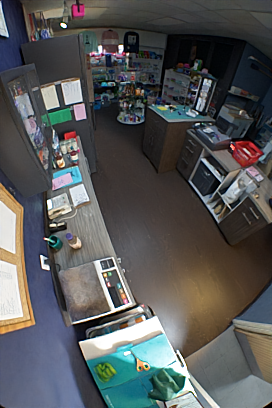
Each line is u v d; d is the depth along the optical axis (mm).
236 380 787
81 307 674
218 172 1878
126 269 1729
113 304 716
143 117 3797
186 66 3187
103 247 1001
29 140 554
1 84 300
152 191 2449
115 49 3156
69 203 1192
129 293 830
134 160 2875
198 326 1303
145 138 2630
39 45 789
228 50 2099
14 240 522
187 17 1402
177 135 2058
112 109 4446
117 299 746
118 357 572
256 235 2024
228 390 721
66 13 965
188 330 1282
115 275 847
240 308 1380
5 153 511
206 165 1964
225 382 801
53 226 1001
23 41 825
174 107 2177
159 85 4872
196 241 1972
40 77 1059
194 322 1337
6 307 305
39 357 307
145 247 1908
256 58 2001
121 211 2205
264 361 682
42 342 377
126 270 1722
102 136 3365
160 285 1624
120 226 2066
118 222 2100
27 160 603
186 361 1046
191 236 2016
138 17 1769
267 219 1183
